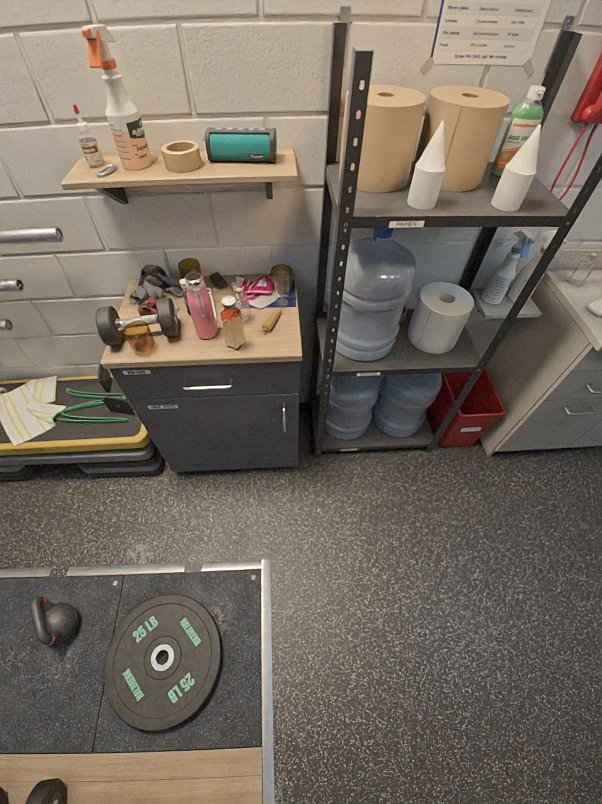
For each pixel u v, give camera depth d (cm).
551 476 188.2
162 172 97.3
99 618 148.6
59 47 86.2
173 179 95.4
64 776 119.0
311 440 201.2
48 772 119.5
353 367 140.2
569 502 179.7
